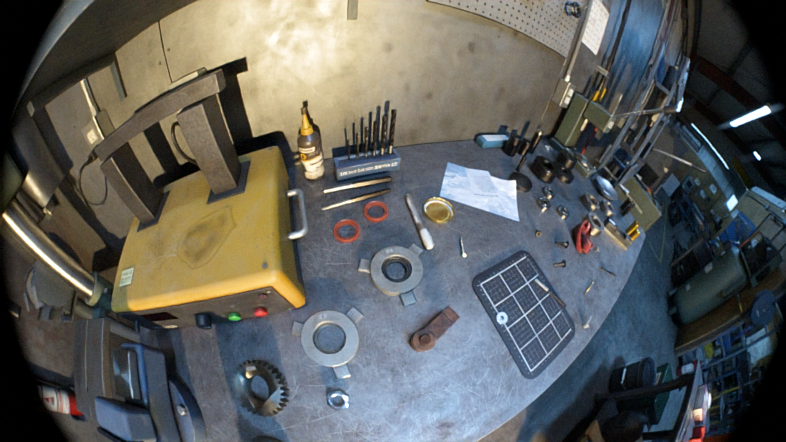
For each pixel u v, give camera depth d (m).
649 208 1.044
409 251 0.386
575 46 0.446
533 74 0.536
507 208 0.504
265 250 0.232
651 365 0.500
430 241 0.402
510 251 0.424
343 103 0.453
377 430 0.203
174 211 0.244
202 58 0.212
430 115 0.571
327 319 0.295
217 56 0.230
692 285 0.694
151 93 0.179
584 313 0.330
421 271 0.363
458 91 0.531
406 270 0.370
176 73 0.195
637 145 0.866
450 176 0.554
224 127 0.244
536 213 0.507
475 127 0.665
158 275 0.171
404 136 0.599
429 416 0.223
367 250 0.397
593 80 0.612
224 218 0.252
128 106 0.148
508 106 0.628
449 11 0.328
